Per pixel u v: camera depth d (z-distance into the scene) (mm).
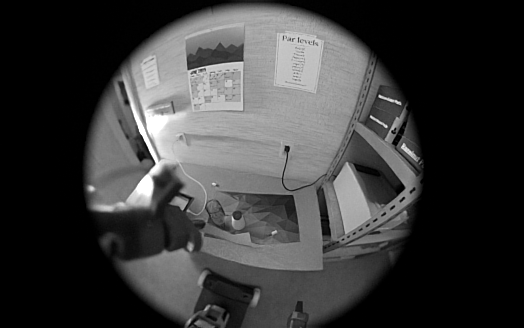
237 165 790
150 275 714
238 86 438
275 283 859
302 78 365
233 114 552
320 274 872
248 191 671
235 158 752
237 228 491
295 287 805
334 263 935
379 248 572
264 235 485
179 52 323
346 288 667
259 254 422
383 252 774
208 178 733
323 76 332
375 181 448
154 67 365
